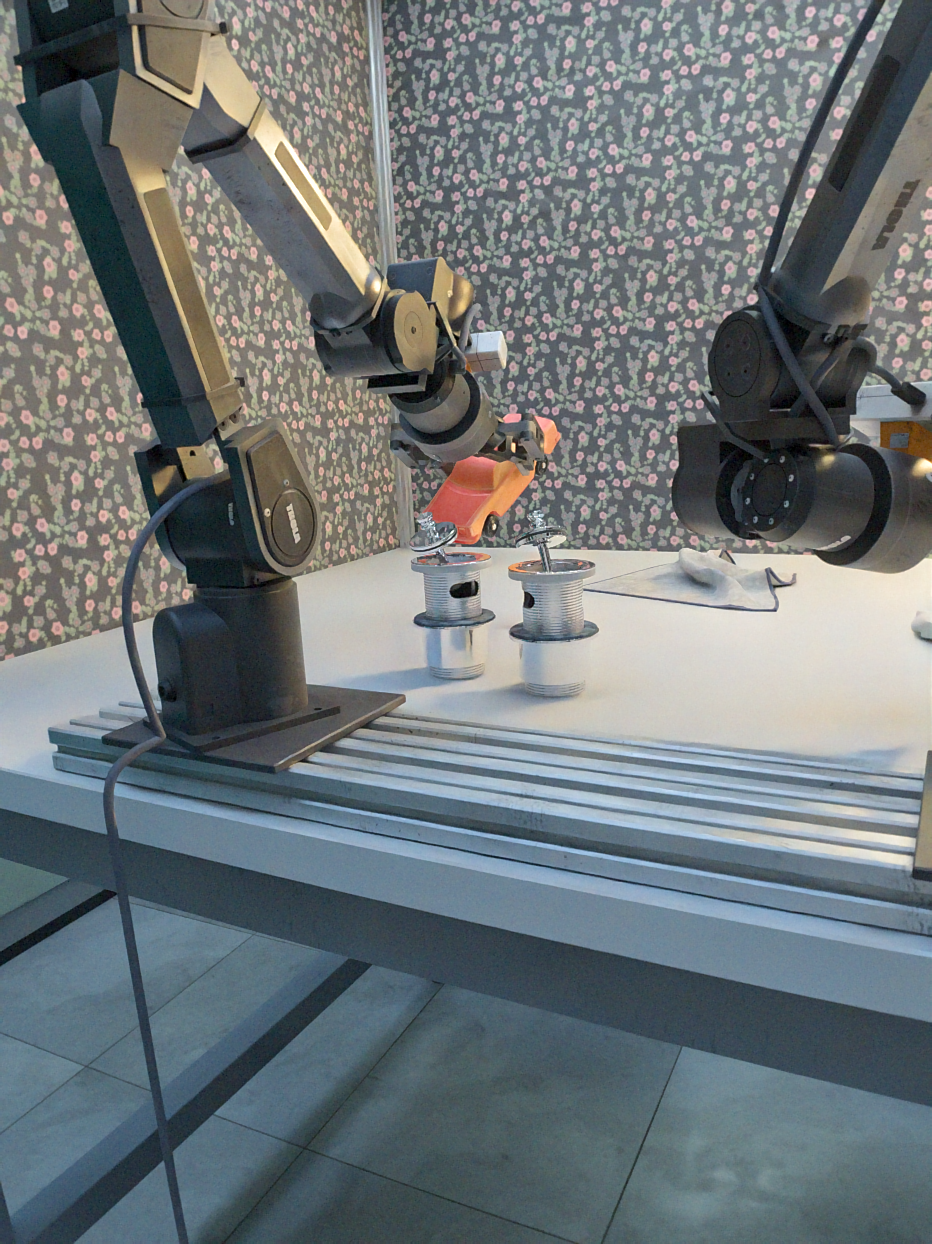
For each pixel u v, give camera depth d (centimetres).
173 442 52.7
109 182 44.8
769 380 50.3
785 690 70.7
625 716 66.9
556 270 138.1
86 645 98.7
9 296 91.7
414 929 49.9
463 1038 156.7
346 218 140.3
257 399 125.5
